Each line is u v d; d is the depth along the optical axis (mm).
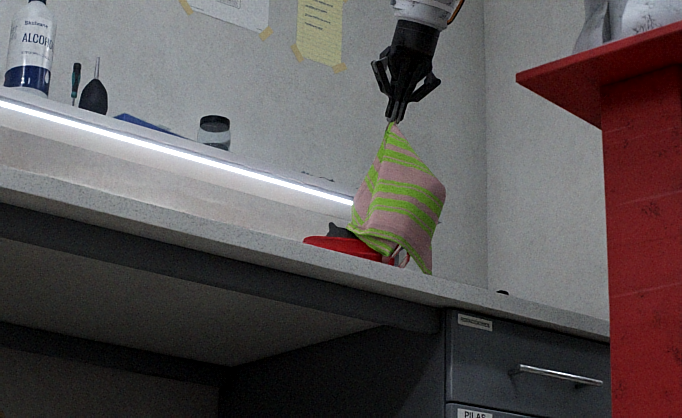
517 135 3216
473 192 3227
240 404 2535
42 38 2388
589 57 1387
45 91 2374
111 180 2605
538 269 3055
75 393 2439
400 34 2251
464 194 3205
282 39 2972
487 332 2156
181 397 2579
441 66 3269
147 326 2306
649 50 1361
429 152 3168
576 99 1485
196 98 2783
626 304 1354
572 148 3055
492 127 3295
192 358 2532
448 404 2075
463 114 3274
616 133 1419
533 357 2209
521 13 3303
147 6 2763
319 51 3031
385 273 2015
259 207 2814
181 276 1865
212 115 2610
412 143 3140
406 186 2175
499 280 3151
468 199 3210
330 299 2005
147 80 2717
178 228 1805
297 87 2963
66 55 2610
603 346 2326
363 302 2044
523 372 2140
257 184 2660
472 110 3298
